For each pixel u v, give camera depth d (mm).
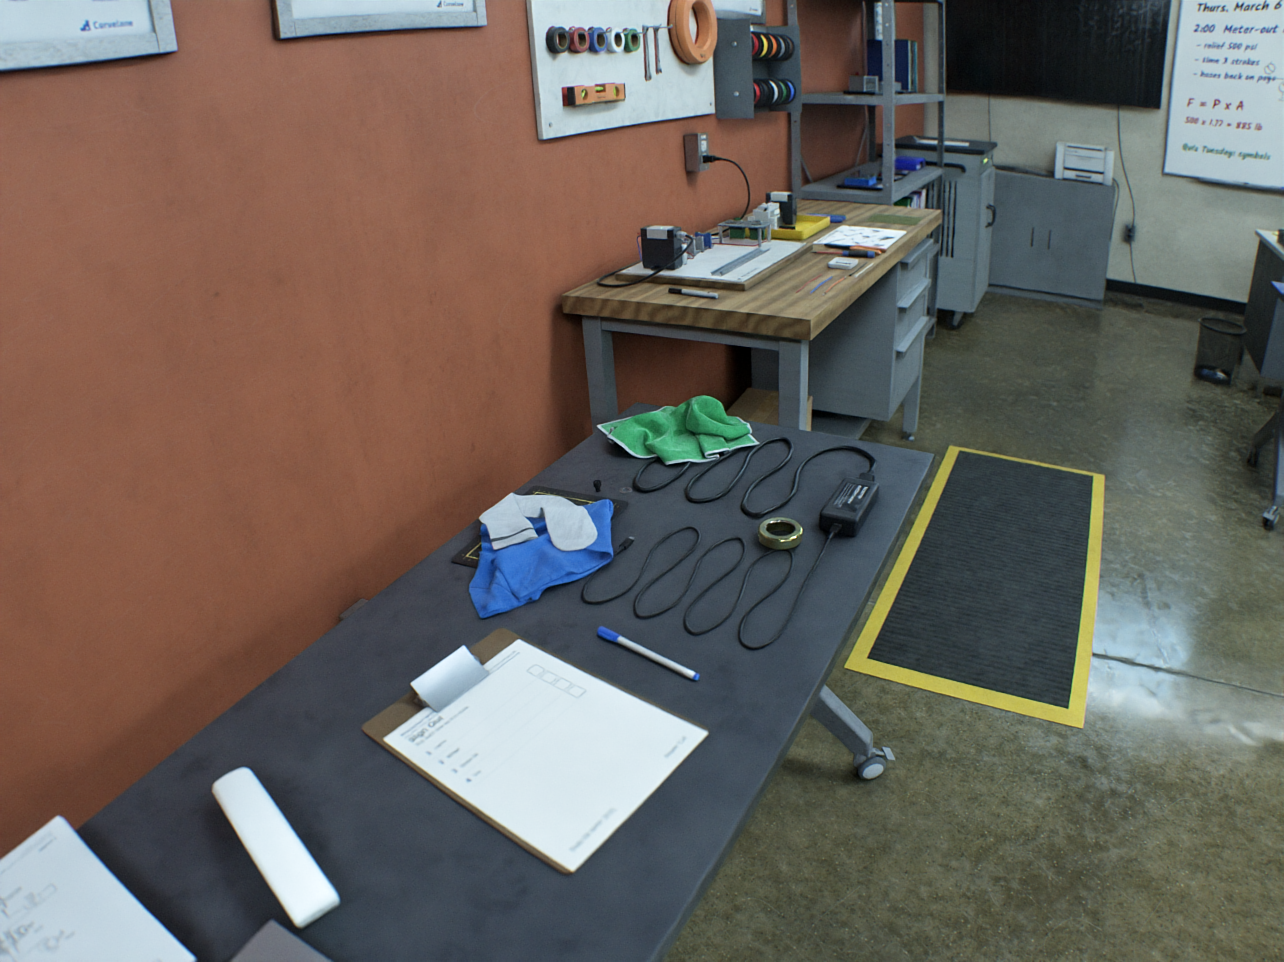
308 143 1179
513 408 1819
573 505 1258
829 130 3356
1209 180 4191
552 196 1777
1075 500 2577
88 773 1017
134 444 1030
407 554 1603
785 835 1545
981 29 4500
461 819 741
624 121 1933
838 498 1179
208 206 1051
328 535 1406
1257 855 1299
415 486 1587
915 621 2098
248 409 1202
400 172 1371
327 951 603
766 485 1291
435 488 1641
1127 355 3850
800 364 1650
